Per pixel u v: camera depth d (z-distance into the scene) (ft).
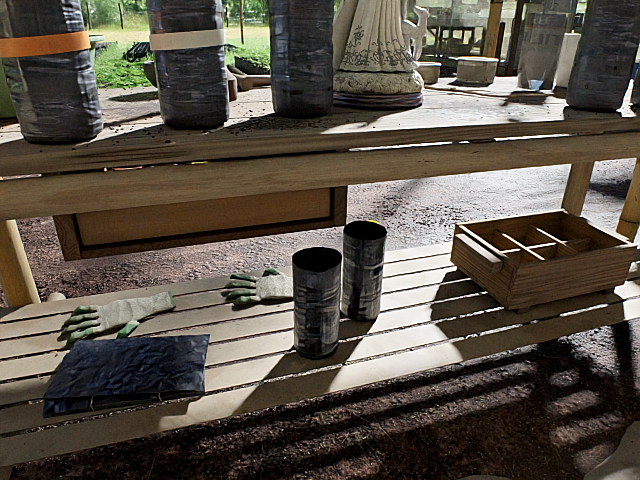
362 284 2.794
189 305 3.090
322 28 1.868
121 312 2.920
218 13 1.691
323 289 2.383
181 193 1.610
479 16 25.380
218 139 1.655
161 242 2.085
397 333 2.838
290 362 2.587
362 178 1.818
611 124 2.195
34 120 1.512
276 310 3.050
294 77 1.914
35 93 1.467
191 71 1.677
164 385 2.313
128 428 2.147
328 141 1.771
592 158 2.170
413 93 2.306
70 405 2.221
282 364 2.571
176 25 1.604
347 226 2.870
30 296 3.076
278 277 3.357
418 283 3.383
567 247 3.285
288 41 1.860
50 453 2.008
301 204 2.264
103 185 1.520
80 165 1.524
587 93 2.272
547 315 3.023
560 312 3.056
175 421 2.191
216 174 1.628
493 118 2.086
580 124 2.133
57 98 1.493
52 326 2.854
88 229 1.986
